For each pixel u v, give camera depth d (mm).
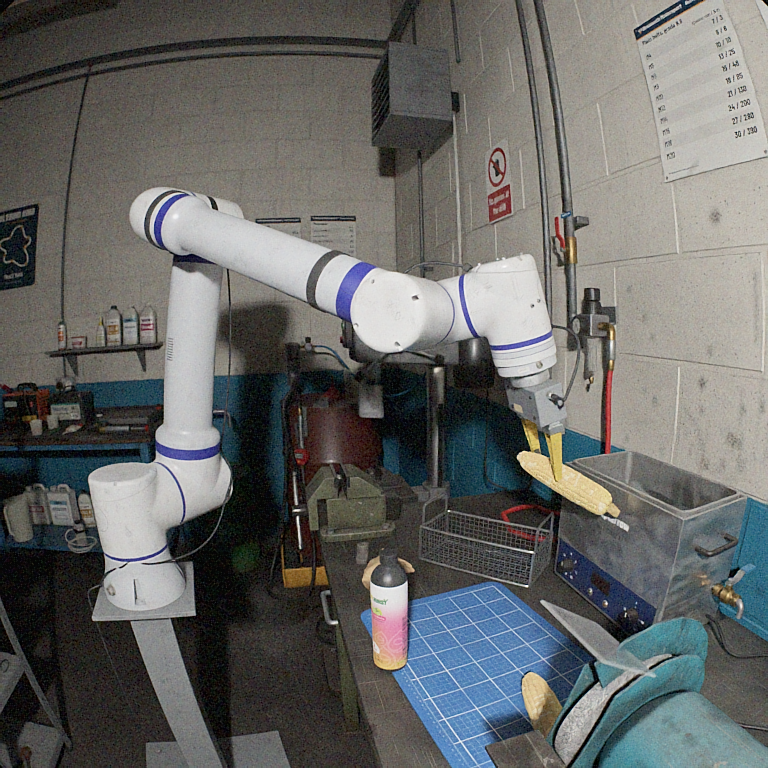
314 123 2835
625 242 988
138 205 756
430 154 2289
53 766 858
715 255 725
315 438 2476
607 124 963
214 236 697
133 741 1172
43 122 2335
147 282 2738
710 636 604
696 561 583
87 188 2531
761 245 608
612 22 822
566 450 1306
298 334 3015
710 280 745
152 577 854
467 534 1157
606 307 1086
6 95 2120
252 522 2663
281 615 2180
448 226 2130
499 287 646
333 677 1652
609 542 729
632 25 760
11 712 1074
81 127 2434
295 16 2659
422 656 682
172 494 927
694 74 640
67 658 1541
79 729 1141
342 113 2865
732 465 712
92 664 1553
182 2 2425
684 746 224
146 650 880
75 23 2217
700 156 699
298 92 2773
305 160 2863
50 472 2713
